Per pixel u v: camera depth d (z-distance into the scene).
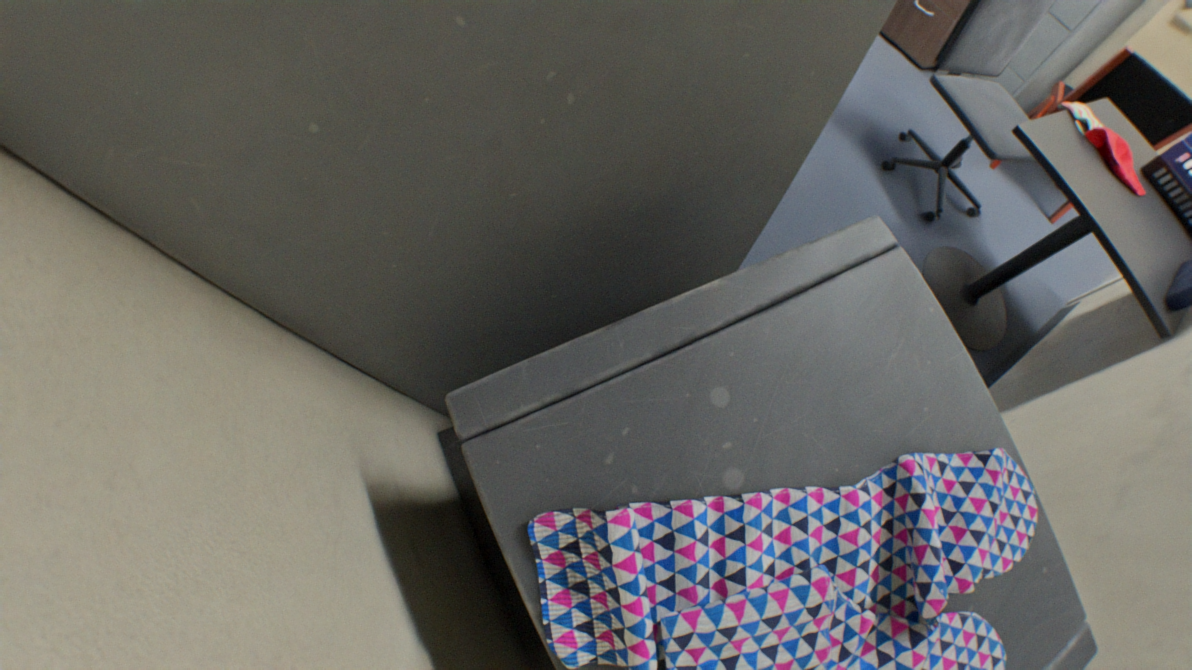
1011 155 1.033
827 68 0.228
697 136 0.254
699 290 0.226
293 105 0.127
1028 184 1.574
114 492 0.091
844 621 0.161
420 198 0.207
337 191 0.175
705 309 0.222
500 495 0.192
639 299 0.487
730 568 0.172
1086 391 0.617
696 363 0.212
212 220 0.148
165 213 0.130
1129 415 0.441
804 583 0.155
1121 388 0.521
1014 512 0.177
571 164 0.235
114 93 0.084
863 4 0.181
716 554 0.178
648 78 0.194
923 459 0.187
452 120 0.171
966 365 0.210
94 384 0.096
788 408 0.204
